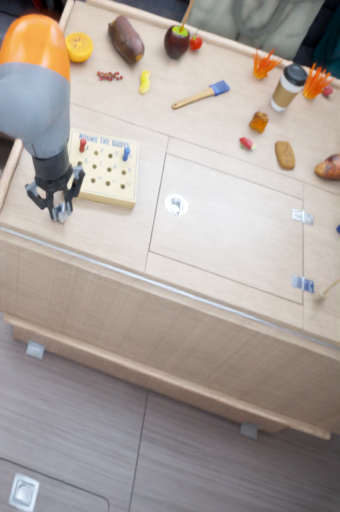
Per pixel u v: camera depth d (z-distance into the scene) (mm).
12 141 2036
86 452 1534
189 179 1140
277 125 1251
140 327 1163
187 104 1252
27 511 1442
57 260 1042
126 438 1565
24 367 1636
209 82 1298
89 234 1045
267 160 1192
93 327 1247
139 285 1028
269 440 1604
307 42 1864
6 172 1070
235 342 1074
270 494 1526
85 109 1208
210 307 1021
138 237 1054
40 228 1040
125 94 1246
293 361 1059
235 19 1550
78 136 1135
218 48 1367
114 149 1128
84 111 1205
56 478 1491
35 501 1456
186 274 1024
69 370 1646
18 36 762
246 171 1169
